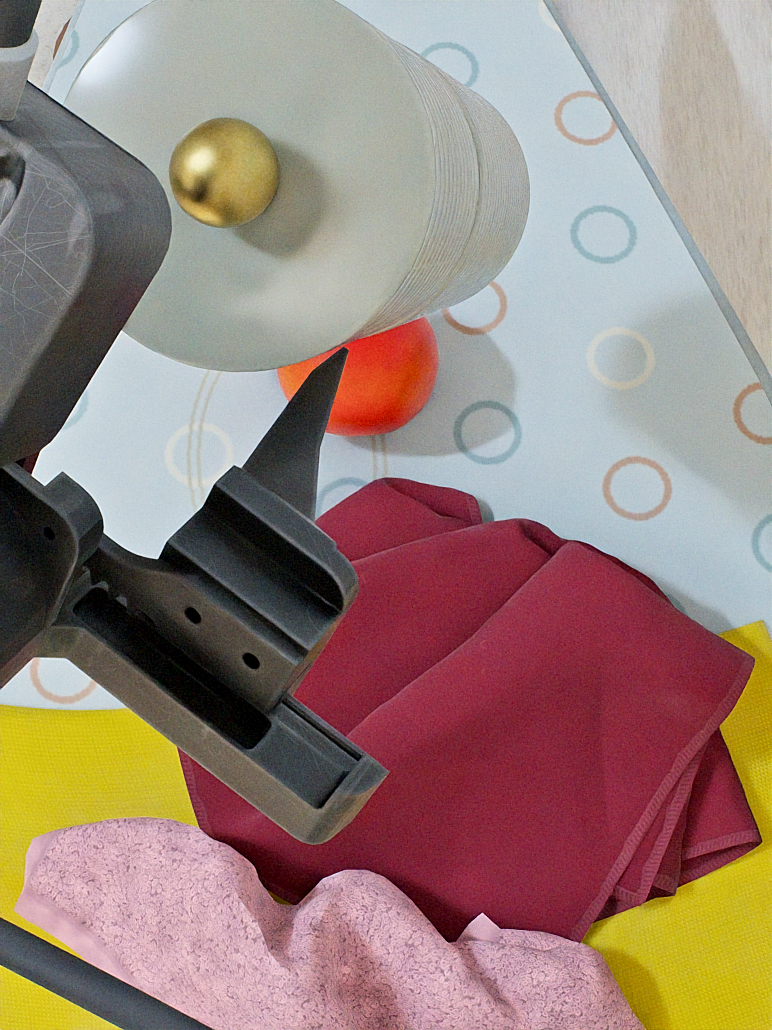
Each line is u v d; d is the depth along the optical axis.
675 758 0.583
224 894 0.540
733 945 0.586
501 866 0.587
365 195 0.297
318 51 0.294
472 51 0.668
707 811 0.590
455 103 0.359
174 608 0.280
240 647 0.277
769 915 0.589
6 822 0.593
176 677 0.290
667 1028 0.580
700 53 0.922
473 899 0.587
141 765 0.599
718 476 0.628
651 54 1.045
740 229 0.878
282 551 0.280
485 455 0.628
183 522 0.621
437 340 0.638
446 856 0.588
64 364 0.216
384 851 0.586
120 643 0.290
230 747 0.282
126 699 0.289
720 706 0.565
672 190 1.027
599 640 0.569
